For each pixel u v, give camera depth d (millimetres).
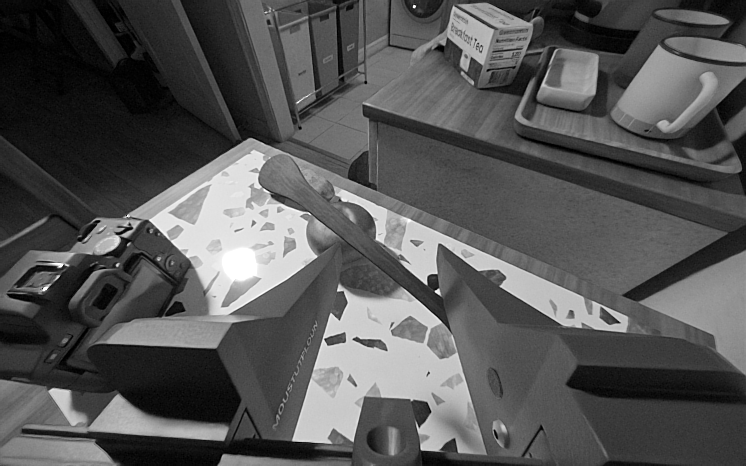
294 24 1477
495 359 72
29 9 1906
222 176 366
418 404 199
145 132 1835
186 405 56
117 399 58
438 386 206
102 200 1421
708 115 322
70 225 401
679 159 266
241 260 280
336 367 215
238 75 1518
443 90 415
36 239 375
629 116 315
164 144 1741
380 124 407
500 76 406
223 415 54
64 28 2405
